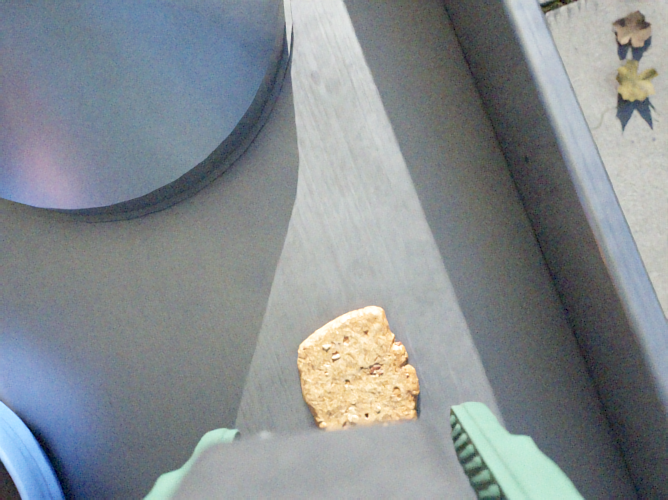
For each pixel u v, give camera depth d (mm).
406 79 254
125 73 204
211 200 255
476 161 252
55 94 201
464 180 252
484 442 149
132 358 254
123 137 217
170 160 228
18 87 199
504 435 150
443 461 61
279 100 256
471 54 243
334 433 72
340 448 67
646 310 188
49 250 257
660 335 187
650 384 191
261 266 253
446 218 251
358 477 59
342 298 251
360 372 244
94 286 255
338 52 256
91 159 220
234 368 252
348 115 255
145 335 254
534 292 248
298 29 257
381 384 243
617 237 189
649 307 188
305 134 255
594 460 245
